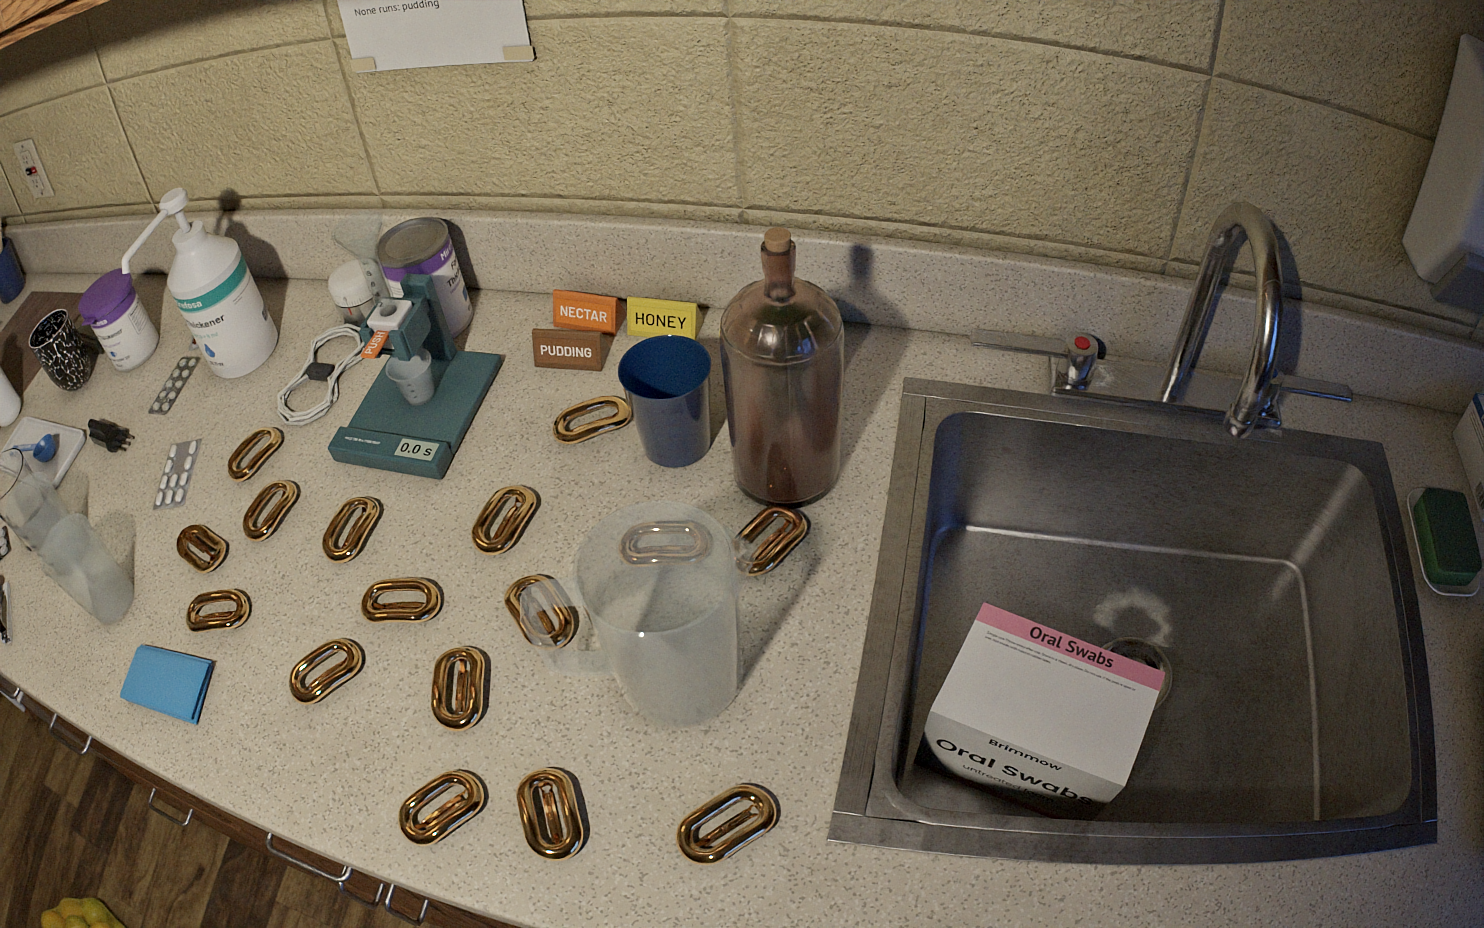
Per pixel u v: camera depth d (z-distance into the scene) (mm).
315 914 1323
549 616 709
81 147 948
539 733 640
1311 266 739
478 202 918
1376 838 500
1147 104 675
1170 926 498
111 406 912
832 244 845
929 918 530
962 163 769
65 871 1294
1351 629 712
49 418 909
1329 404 804
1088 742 642
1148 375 828
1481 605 619
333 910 1332
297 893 1348
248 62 816
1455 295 605
